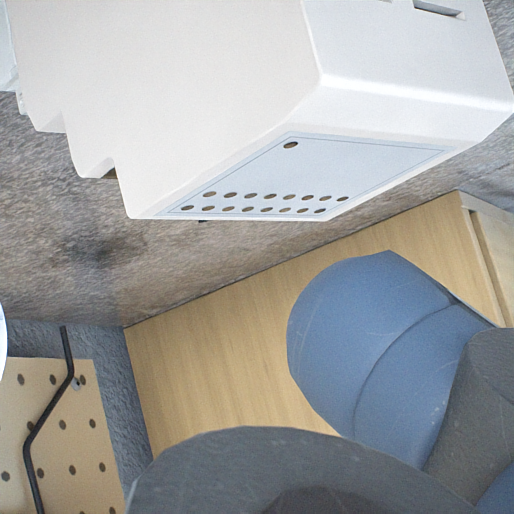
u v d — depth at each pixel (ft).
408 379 0.302
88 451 1.911
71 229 1.486
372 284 0.327
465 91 0.613
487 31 0.654
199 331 2.027
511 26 1.209
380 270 0.332
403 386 0.302
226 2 0.587
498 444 0.273
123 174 0.662
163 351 2.066
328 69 0.537
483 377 0.279
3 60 0.780
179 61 0.619
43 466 1.798
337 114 0.567
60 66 0.719
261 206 0.694
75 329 2.126
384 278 0.328
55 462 1.827
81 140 0.699
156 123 0.636
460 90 0.609
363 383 0.314
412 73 0.584
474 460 0.279
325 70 0.535
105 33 0.677
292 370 0.343
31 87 0.748
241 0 0.577
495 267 1.777
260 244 1.802
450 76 0.608
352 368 0.316
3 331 0.953
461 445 0.283
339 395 0.320
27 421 1.806
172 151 0.624
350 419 0.321
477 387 0.280
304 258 1.925
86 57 0.694
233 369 1.978
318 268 1.907
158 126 0.635
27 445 1.759
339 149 0.617
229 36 0.585
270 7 0.560
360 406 0.313
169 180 0.627
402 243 1.827
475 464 0.279
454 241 1.778
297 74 0.545
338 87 0.543
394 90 0.570
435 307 0.319
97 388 1.999
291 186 0.667
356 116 0.577
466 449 0.281
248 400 1.954
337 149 0.616
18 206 1.351
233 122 0.583
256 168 0.616
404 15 0.599
